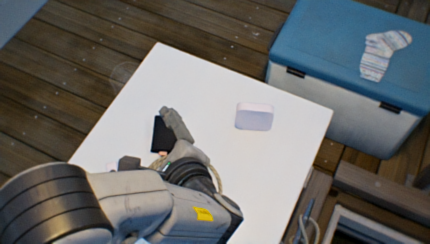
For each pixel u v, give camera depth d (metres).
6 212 0.268
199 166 0.557
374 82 1.412
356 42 1.501
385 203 1.556
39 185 0.272
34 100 1.847
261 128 1.056
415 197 1.534
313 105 1.106
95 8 2.133
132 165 0.526
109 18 2.097
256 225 0.943
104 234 0.280
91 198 0.286
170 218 0.349
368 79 1.412
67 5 2.158
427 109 1.362
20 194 0.270
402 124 1.464
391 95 1.388
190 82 1.147
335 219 1.597
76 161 1.027
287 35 1.521
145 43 2.012
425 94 1.385
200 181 0.530
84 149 1.043
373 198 1.567
